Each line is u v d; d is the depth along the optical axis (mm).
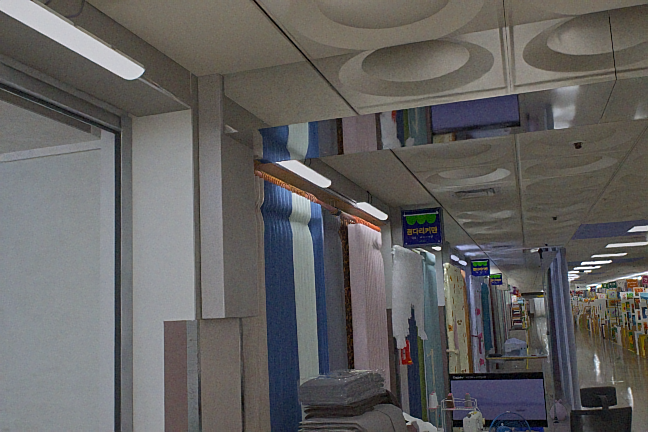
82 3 1429
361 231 4050
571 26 1770
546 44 1785
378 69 1927
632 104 1944
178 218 2016
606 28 1741
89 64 1656
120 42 1707
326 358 3127
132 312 2023
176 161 2044
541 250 10018
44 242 2285
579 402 9189
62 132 2139
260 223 2500
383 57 1927
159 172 2058
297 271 2873
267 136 2116
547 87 1770
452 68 1858
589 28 1755
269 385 2502
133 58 1760
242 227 2141
